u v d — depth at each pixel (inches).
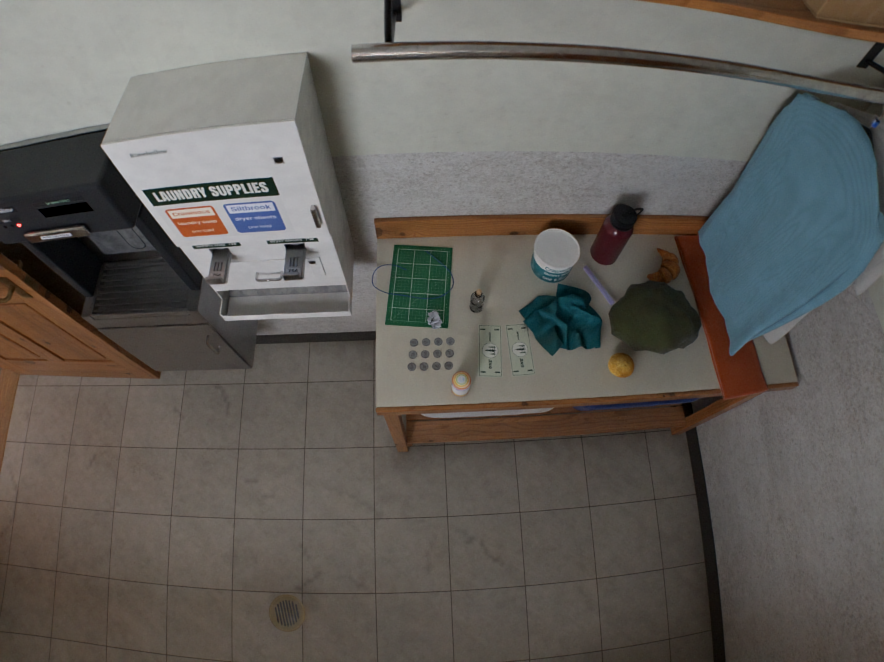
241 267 51.17
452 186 53.12
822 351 50.39
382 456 83.52
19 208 38.22
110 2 29.31
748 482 65.29
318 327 85.94
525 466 82.95
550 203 56.37
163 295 58.58
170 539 76.97
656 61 25.71
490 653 70.92
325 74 38.59
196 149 34.61
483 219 57.79
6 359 79.52
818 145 34.76
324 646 71.06
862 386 43.81
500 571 76.13
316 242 47.96
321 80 39.14
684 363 54.49
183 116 33.59
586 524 79.00
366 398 87.53
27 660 66.77
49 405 85.75
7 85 33.92
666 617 72.44
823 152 34.28
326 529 78.57
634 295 54.04
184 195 39.35
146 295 58.55
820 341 50.72
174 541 76.87
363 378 88.99
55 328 66.19
